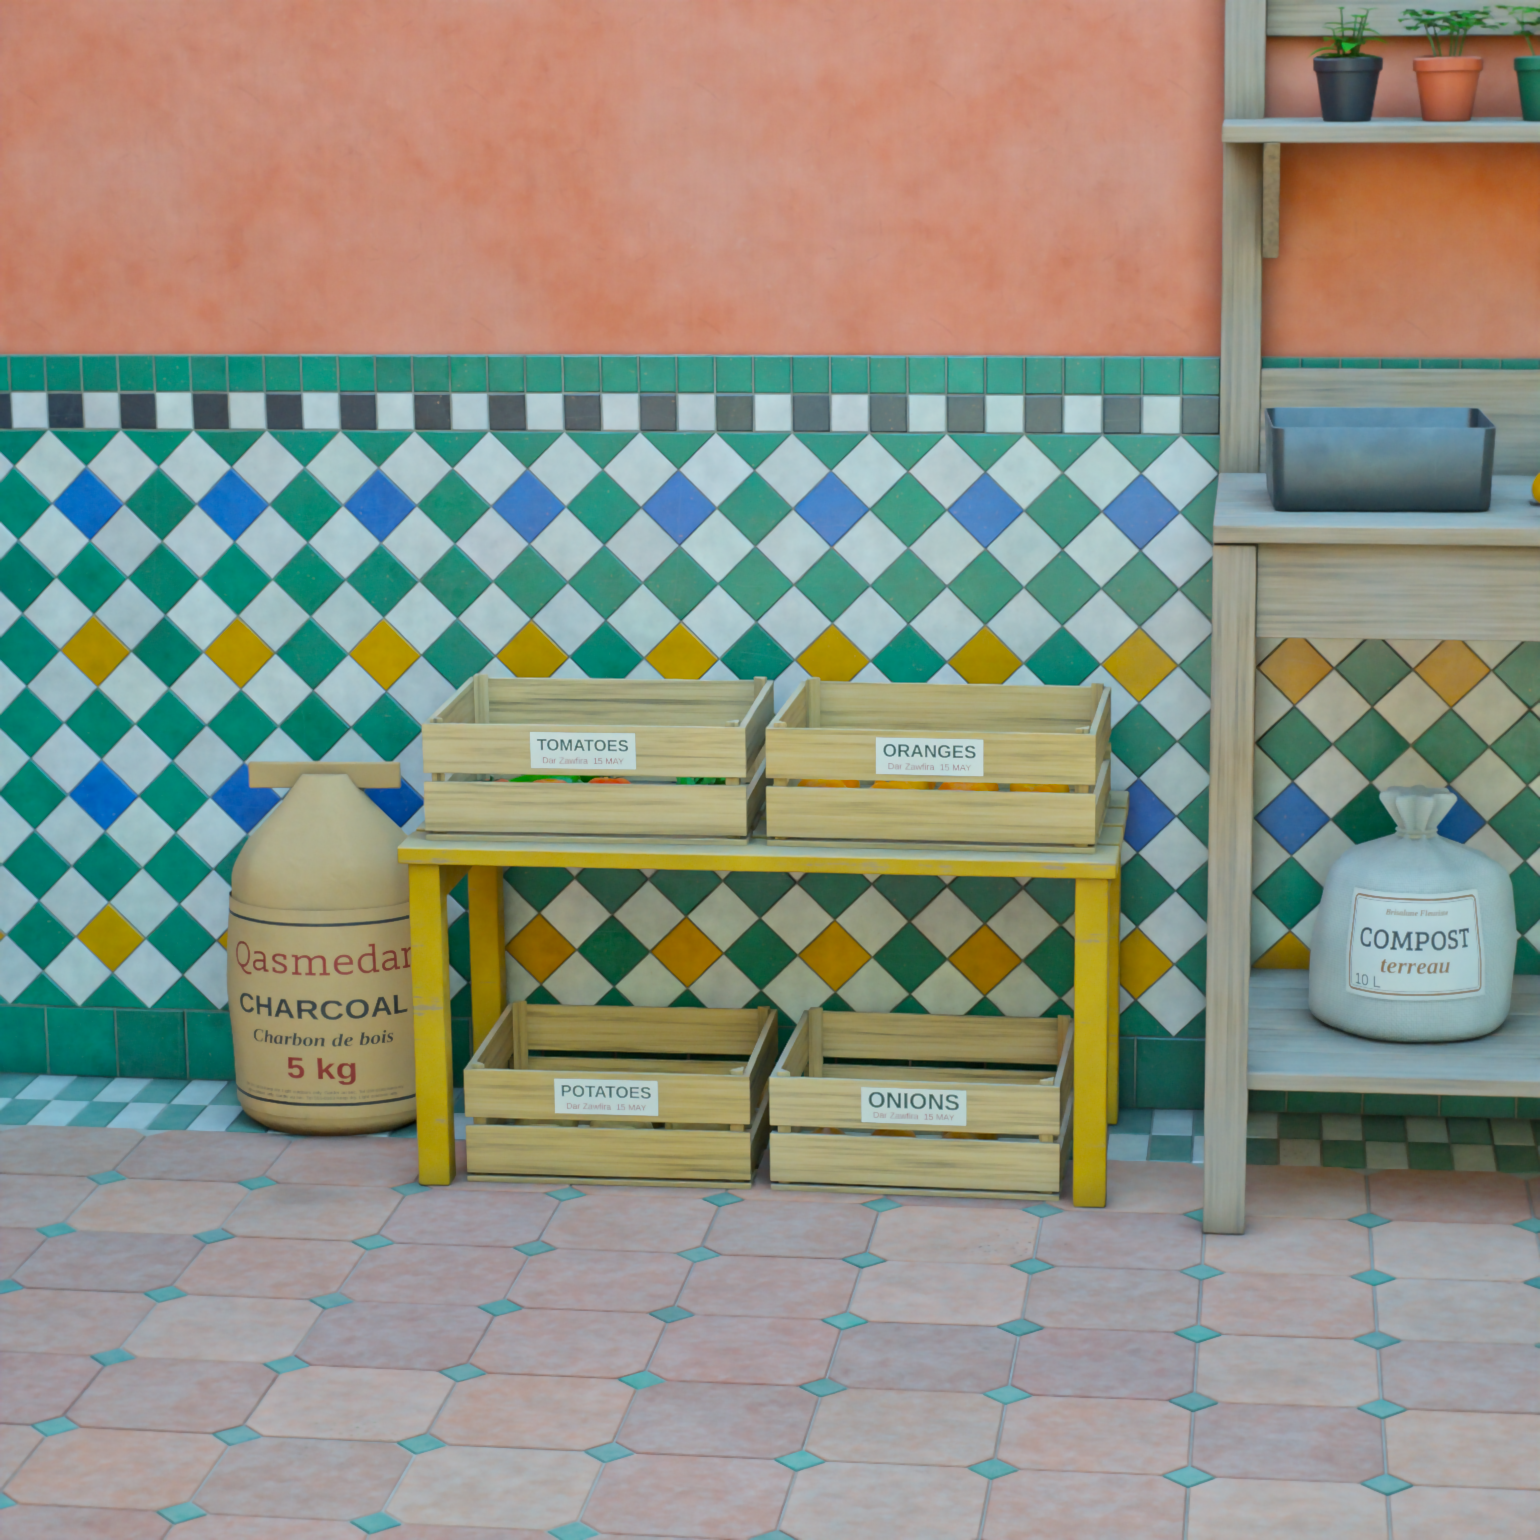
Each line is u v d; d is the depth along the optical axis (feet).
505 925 16.133
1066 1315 13.507
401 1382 12.937
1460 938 14.456
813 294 15.367
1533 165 14.854
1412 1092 14.152
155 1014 16.448
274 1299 13.763
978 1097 14.707
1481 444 13.853
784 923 15.959
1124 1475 12.068
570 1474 12.138
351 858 15.407
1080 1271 13.958
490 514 15.740
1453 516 13.842
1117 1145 15.448
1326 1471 12.078
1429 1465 12.111
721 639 15.722
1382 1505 11.800
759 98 15.219
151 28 15.499
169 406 15.826
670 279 15.435
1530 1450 12.219
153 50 15.519
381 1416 12.634
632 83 15.277
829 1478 12.074
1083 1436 12.394
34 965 16.478
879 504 15.501
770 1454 12.280
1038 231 15.183
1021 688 15.320
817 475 15.511
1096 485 15.358
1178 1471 12.093
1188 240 15.108
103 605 16.065
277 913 15.437
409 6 15.332
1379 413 14.501
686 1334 13.366
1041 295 15.239
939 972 15.912
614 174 15.370
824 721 15.480
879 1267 14.029
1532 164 14.854
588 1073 14.913
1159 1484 11.992
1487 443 13.854
